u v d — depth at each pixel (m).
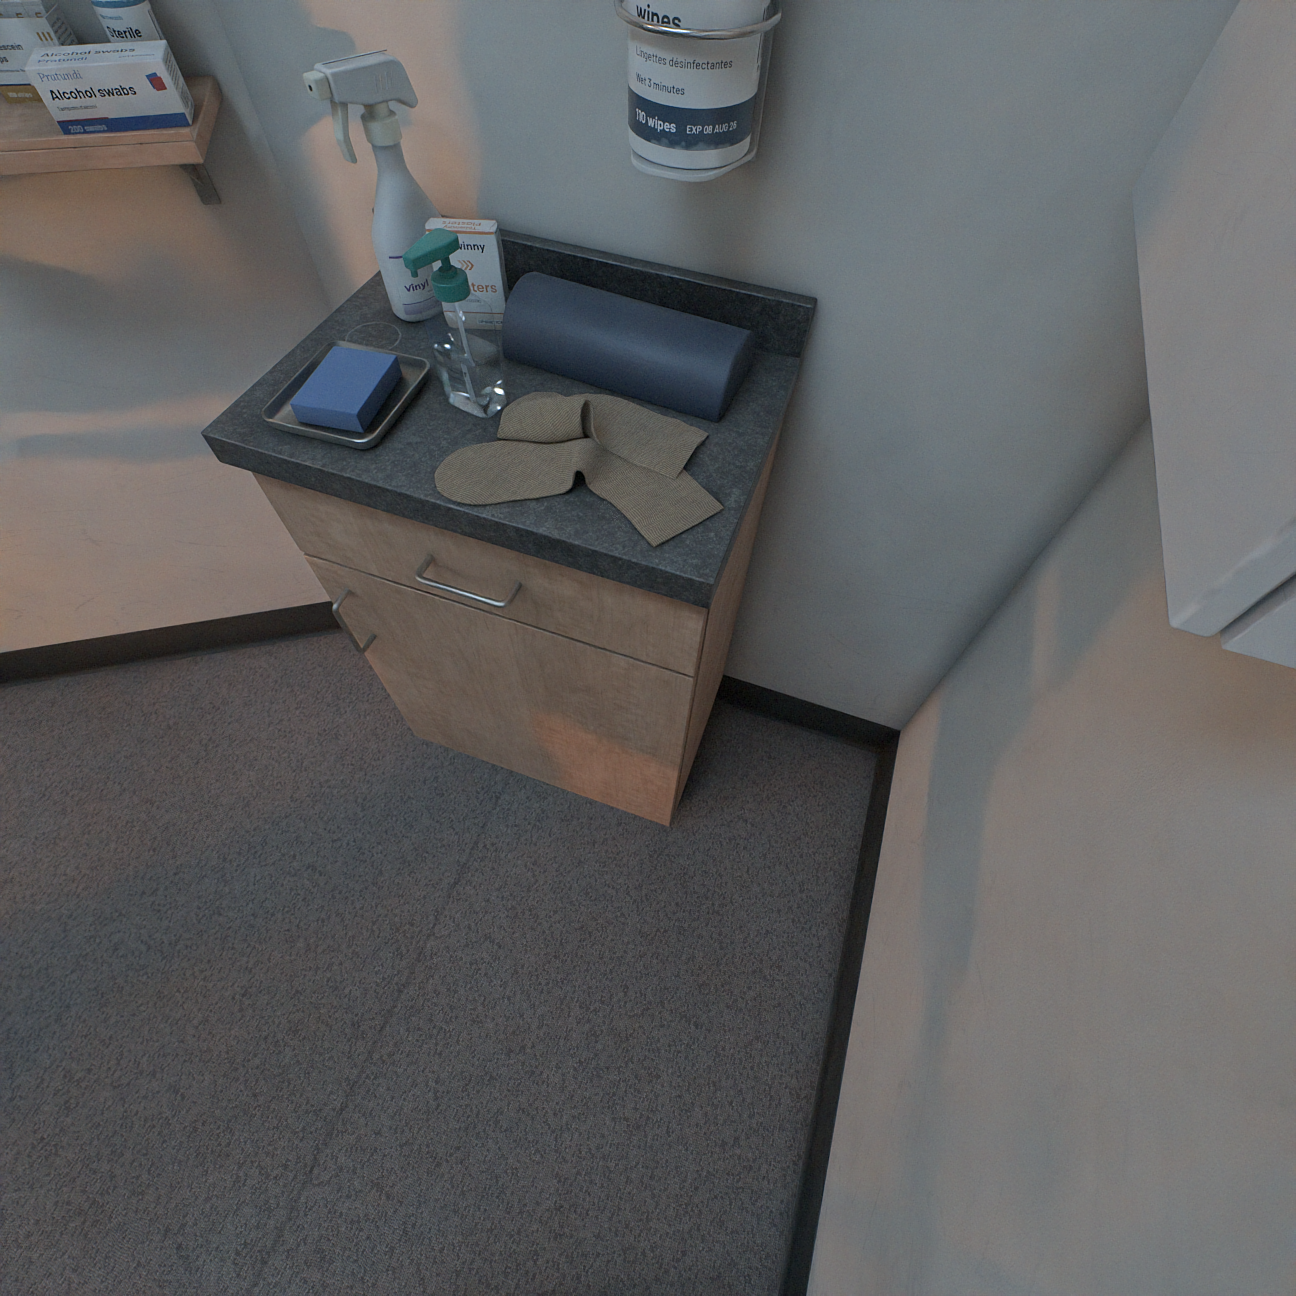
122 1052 1.060
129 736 1.349
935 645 1.066
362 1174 0.987
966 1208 0.558
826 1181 0.915
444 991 1.120
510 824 1.276
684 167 0.531
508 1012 1.106
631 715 0.867
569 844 1.258
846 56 0.538
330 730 1.369
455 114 0.674
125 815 1.263
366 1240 0.947
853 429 0.806
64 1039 1.067
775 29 0.540
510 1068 1.064
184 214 0.805
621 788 1.101
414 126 0.697
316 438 0.639
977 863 0.751
